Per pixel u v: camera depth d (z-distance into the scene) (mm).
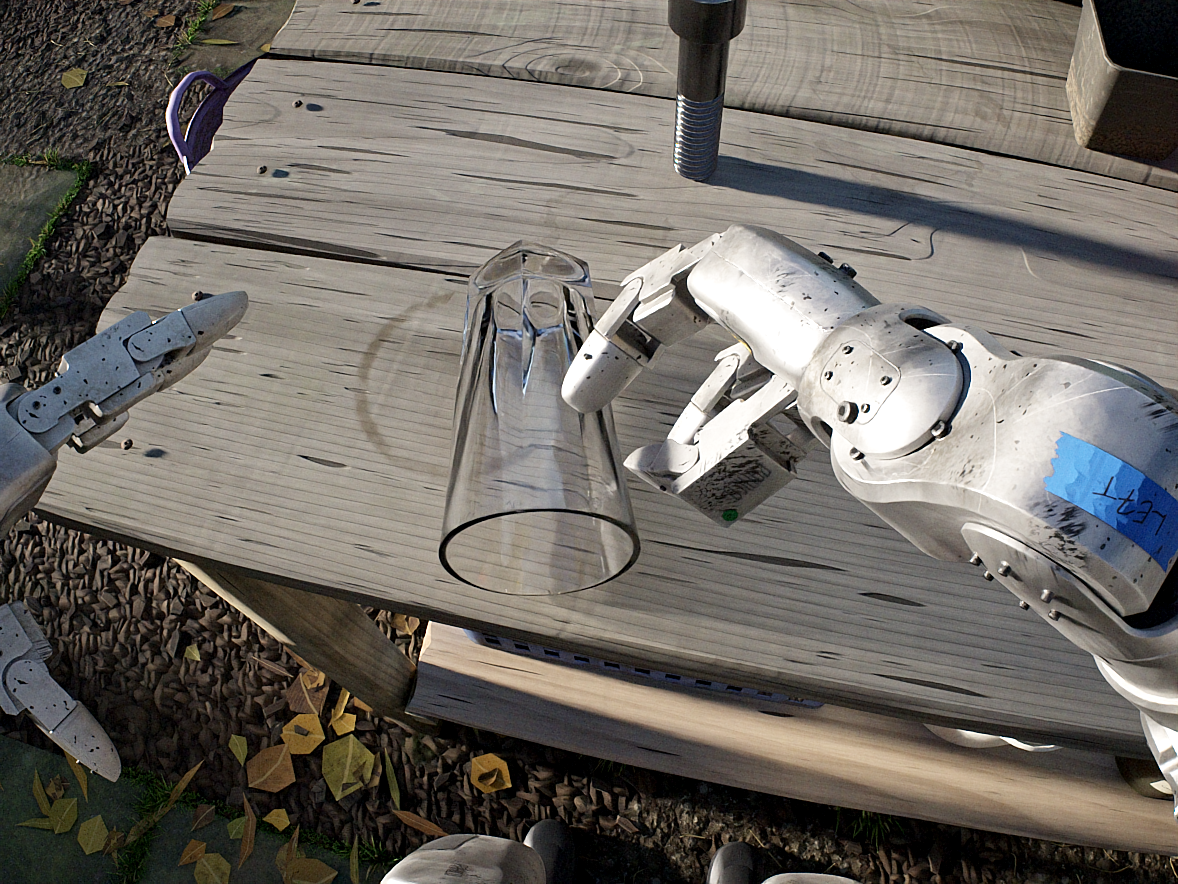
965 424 221
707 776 946
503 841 611
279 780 1177
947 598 432
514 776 1178
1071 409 192
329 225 549
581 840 1140
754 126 572
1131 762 896
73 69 1841
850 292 287
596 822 1149
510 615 438
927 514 233
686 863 1122
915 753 945
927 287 512
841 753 949
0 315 1543
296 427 485
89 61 1848
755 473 317
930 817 916
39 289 1568
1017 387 207
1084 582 195
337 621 771
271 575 460
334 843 1142
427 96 595
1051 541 188
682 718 973
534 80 603
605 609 436
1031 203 540
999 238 527
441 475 470
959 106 576
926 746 948
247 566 456
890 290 512
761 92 585
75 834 1145
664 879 1114
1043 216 536
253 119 595
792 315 291
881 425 237
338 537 457
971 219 534
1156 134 531
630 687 990
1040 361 205
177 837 1145
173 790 1171
